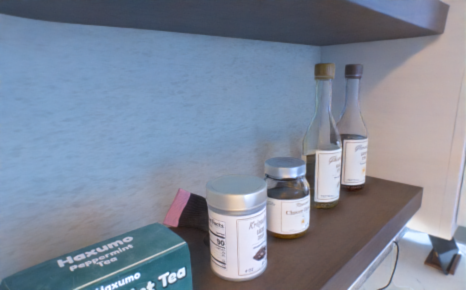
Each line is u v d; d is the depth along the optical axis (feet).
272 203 1.359
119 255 0.859
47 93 1.081
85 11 0.917
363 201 1.779
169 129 1.470
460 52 1.710
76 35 1.120
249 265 1.107
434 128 1.865
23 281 0.760
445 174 1.867
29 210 1.094
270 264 1.210
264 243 1.148
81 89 1.162
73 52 1.122
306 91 2.275
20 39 1.005
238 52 1.720
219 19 1.136
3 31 0.977
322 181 1.636
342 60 2.216
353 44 2.135
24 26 1.008
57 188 1.152
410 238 4.847
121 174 1.331
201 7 0.934
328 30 1.495
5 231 1.055
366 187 1.998
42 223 1.131
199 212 1.639
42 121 1.083
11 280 0.770
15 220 1.069
